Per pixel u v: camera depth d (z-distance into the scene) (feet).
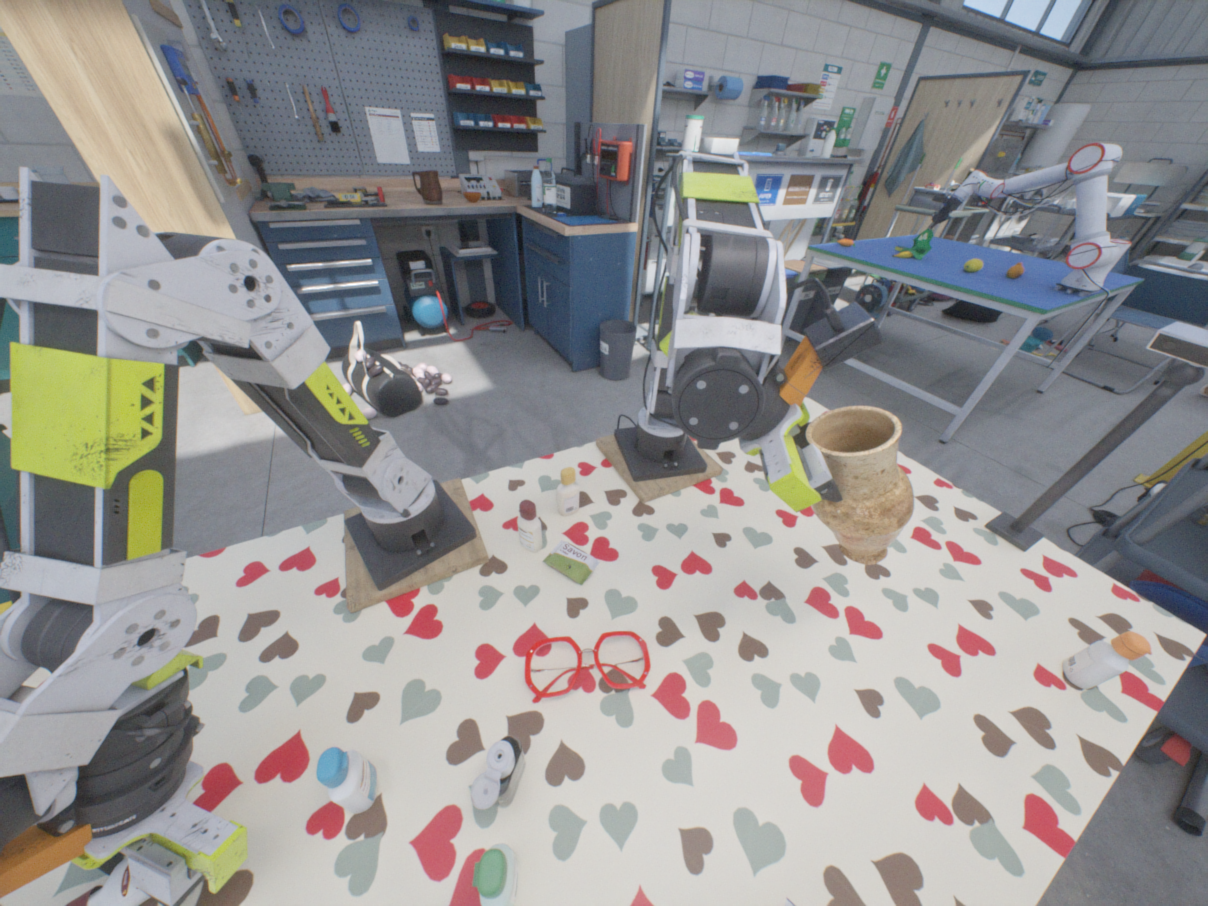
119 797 0.868
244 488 5.765
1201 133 17.751
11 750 0.668
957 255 8.561
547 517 2.137
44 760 0.705
